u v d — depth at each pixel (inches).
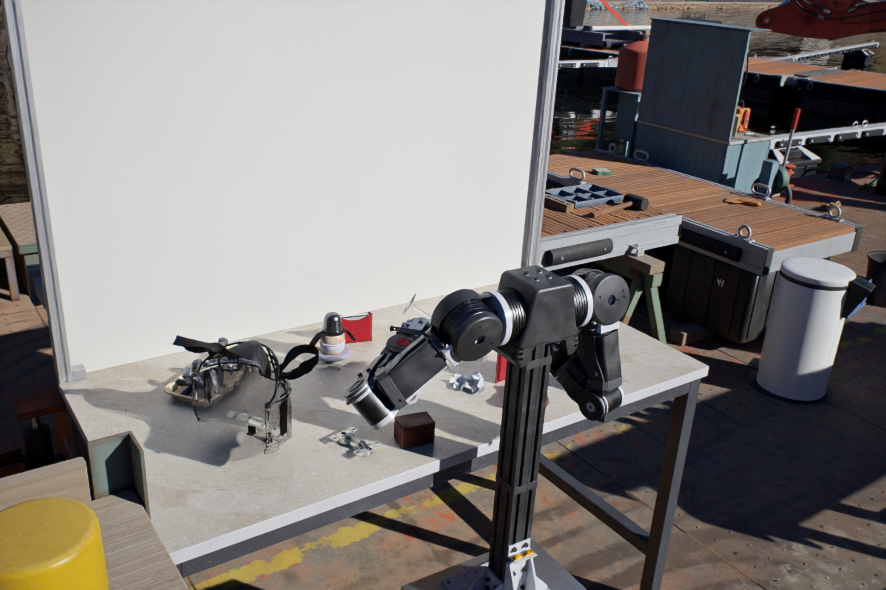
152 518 58.70
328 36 79.75
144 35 70.26
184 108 74.30
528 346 59.20
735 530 112.20
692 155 205.62
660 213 147.07
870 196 285.82
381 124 86.52
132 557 27.55
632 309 140.30
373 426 57.44
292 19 77.13
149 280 78.02
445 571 74.56
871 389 152.37
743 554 107.68
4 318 161.34
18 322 160.00
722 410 142.29
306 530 62.22
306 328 89.09
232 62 75.33
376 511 111.87
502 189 99.20
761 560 106.75
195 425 70.20
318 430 70.45
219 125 76.67
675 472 89.89
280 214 83.45
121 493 30.67
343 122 83.90
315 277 88.43
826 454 130.99
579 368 65.72
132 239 75.74
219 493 61.74
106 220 73.81
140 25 69.80
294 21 77.31
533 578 69.14
